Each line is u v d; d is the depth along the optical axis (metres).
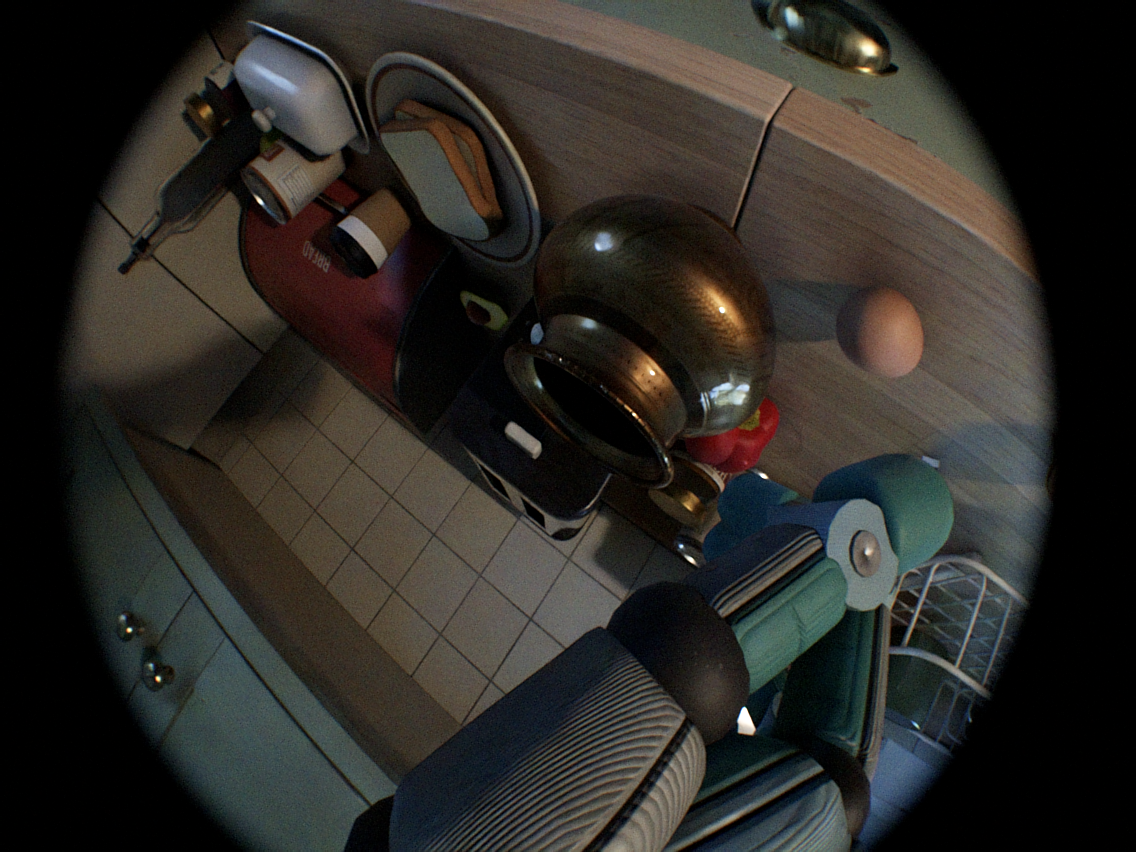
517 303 0.568
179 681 0.421
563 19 0.250
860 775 0.053
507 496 0.603
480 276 0.577
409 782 0.052
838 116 0.205
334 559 0.784
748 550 0.069
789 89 0.216
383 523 0.800
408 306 0.553
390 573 0.768
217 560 0.552
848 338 0.229
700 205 0.277
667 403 0.239
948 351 0.232
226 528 0.657
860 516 0.068
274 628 0.524
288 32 0.393
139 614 0.449
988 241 0.174
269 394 0.923
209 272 0.702
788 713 0.065
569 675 0.056
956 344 0.225
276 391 0.917
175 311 0.680
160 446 0.700
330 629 0.644
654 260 0.210
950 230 0.185
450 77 0.298
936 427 0.279
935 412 0.271
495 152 0.345
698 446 0.372
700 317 0.212
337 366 0.924
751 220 0.261
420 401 0.673
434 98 0.339
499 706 0.057
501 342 0.437
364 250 0.473
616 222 0.220
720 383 0.231
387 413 0.877
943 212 0.182
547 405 0.317
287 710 0.412
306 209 0.601
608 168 0.301
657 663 0.056
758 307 0.219
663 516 0.749
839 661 0.068
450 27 0.282
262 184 0.466
